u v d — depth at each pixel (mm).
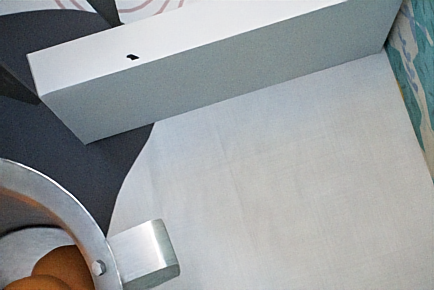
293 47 697
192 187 776
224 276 762
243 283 761
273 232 768
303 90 789
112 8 618
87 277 684
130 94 682
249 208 772
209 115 786
